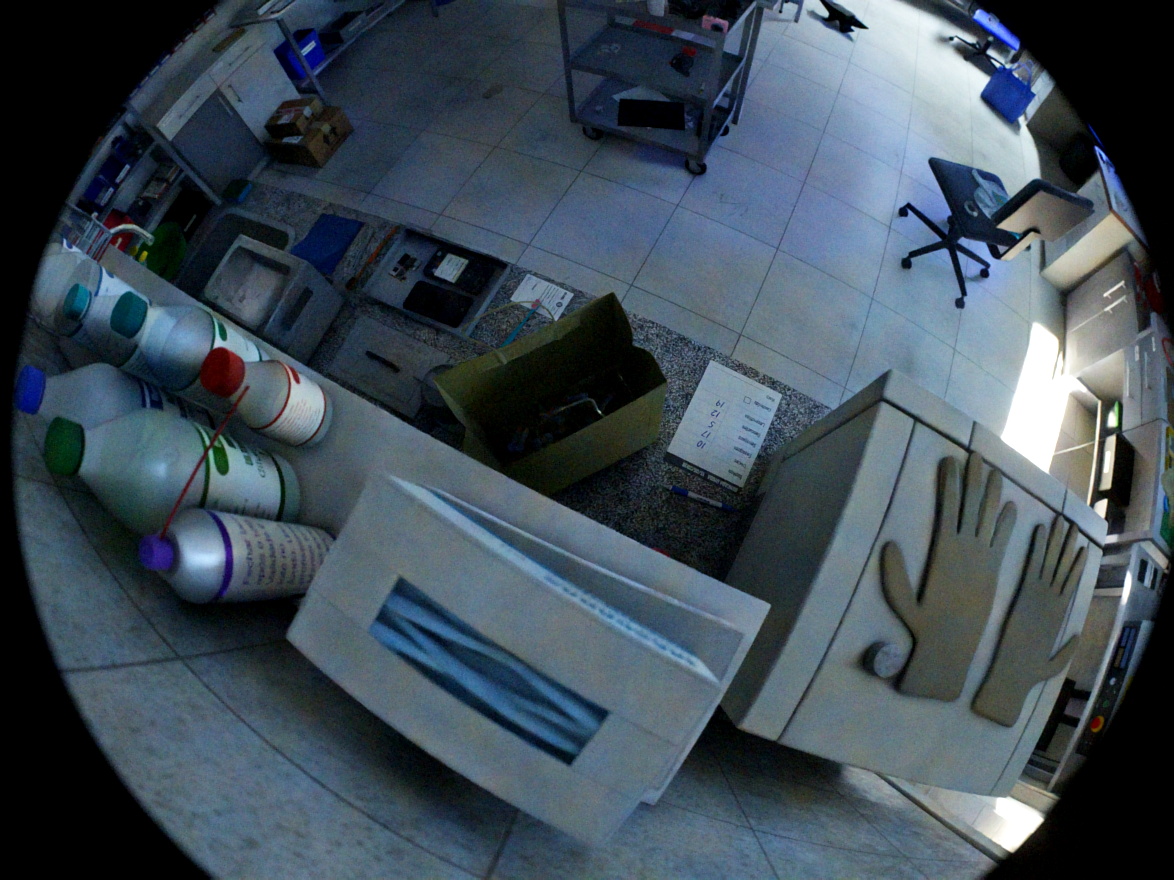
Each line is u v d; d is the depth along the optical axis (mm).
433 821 209
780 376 1884
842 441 536
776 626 460
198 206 1990
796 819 394
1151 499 1259
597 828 200
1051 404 1818
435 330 993
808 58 2307
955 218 1543
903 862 309
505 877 185
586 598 267
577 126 2181
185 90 1412
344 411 416
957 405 1836
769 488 802
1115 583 1314
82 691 113
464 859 187
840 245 2001
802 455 688
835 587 429
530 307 994
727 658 296
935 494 442
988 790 362
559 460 719
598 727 214
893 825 422
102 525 247
